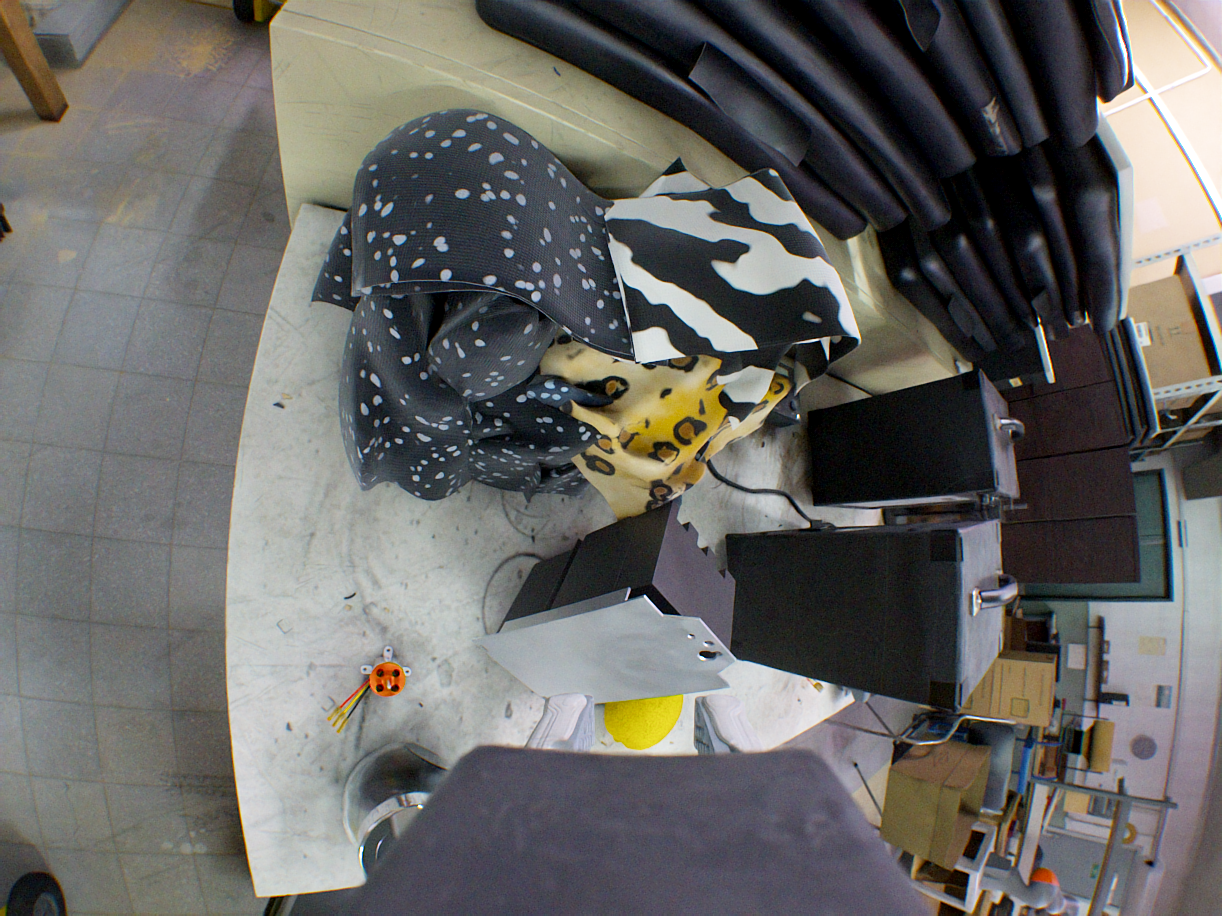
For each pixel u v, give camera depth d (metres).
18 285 0.531
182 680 0.682
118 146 0.668
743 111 0.304
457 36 0.230
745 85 0.285
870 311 0.520
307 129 0.246
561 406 0.288
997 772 1.377
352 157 0.282
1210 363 0.878
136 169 0.703
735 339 0.232
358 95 0.227
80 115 0.590
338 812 0.257
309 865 0.232
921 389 0.493
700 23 0.241
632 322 0.222
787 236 0.221
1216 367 0.831
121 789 0.535
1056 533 0.753
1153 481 2.925
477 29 0.240
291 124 0.238
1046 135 0.273
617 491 0.319
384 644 0.307
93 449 0.640
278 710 0.253
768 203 0.232
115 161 0.667
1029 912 1.615
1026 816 1.924
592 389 0.290
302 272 0.308
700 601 0.266
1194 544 2.435
